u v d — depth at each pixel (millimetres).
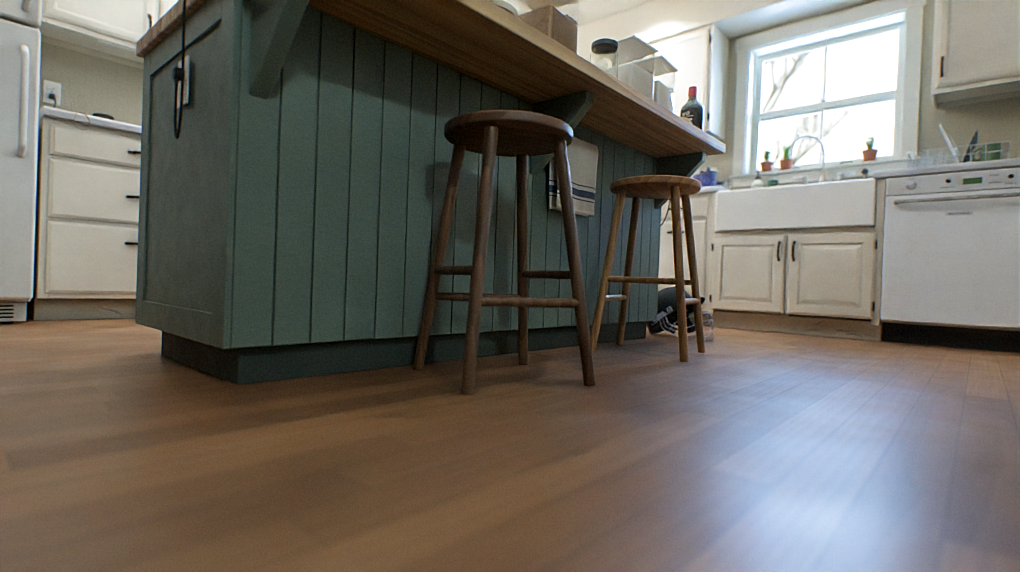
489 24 1255
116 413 887
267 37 1052
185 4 1203
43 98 2688
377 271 1361
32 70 2080
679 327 1776
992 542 537
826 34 3585
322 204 1240
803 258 3049
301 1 1015
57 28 2594
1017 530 568
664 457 766
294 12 1024
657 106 1864
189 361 1346
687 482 671
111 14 2631
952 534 552
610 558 477
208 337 1142
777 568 471
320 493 594
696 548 501
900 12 3277
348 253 1295
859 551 508
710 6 3741
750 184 3837
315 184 1229
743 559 484
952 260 2603
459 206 1565
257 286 1135
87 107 2824
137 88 2987
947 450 855
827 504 618
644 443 830
